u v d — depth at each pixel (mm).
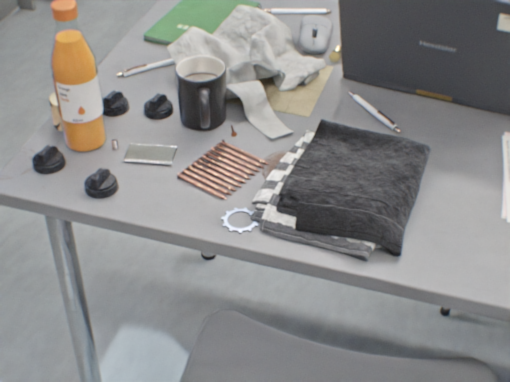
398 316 1975
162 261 2123
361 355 1316
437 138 1290
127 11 3195
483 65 1266
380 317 1973
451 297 1032
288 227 1110
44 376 1840
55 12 1127
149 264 2115
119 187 1198
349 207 1091
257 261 1104
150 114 1328
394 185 1123
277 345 1319
